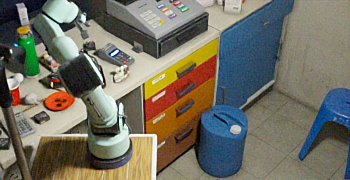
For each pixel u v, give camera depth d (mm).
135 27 2442
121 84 2265
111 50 2401
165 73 2447
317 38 3182
